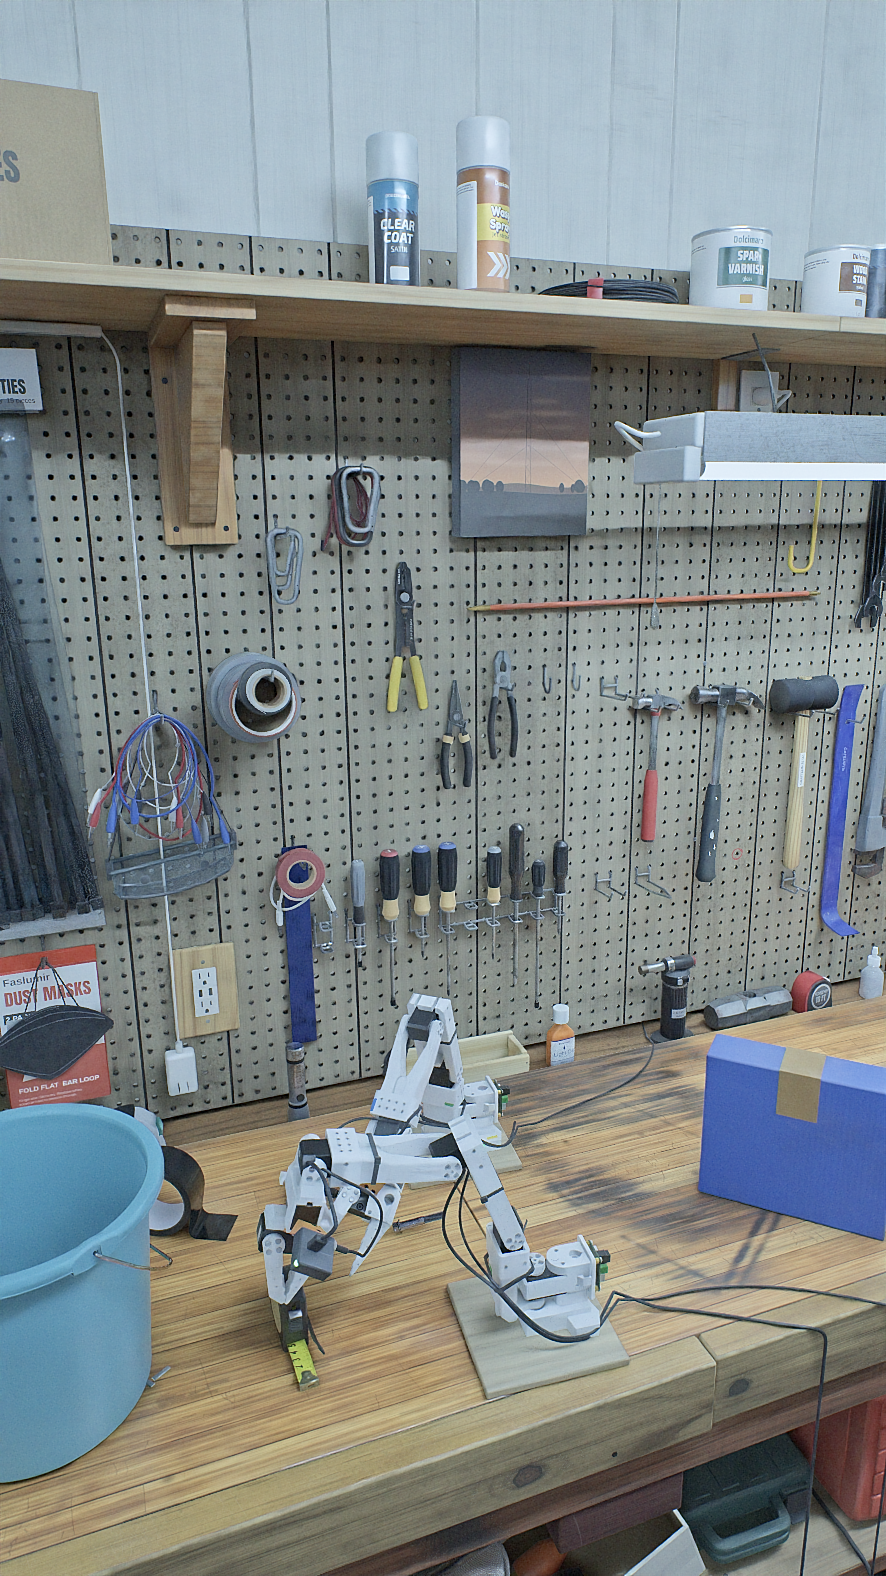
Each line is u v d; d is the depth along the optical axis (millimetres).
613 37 1399
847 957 1940
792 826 1761
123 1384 975
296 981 1536
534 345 1393
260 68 1257
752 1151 1269
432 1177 991
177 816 1346
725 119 1481
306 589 1408
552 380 1420
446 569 1472
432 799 1553
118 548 1310
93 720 1351
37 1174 1100
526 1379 1023
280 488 1363
